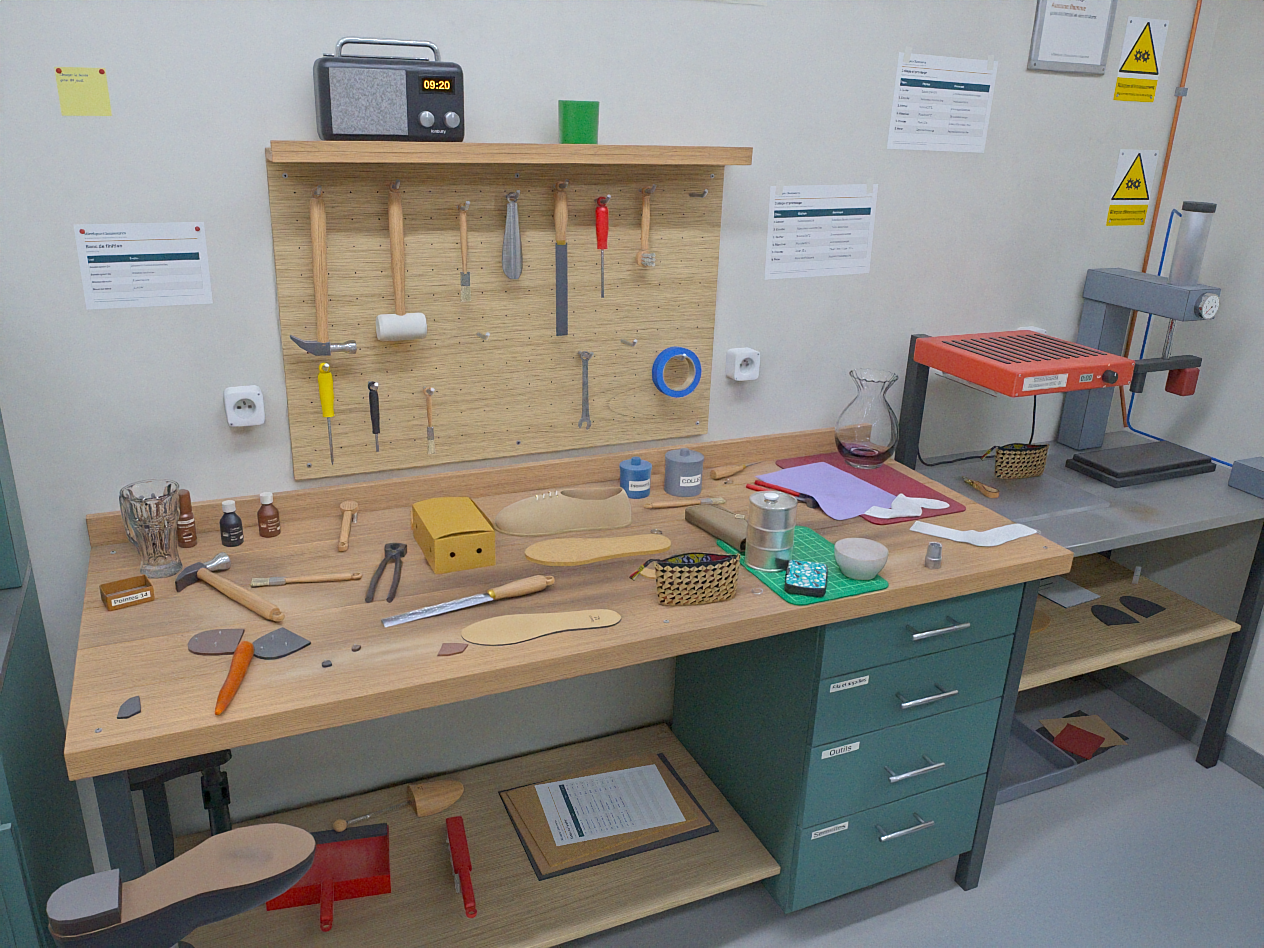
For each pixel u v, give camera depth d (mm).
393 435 2046
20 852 1458
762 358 2376
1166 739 2942
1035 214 2574
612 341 2178
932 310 2540
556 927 1936
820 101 2208
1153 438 2825
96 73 1639
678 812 2240
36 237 1684
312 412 1961
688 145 2116
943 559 1951
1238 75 2576
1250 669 2741
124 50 1645
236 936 1884
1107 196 2656
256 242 1831
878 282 2441
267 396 1933
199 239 1789
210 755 1942
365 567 1835
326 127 1729
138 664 1500
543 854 2102
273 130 1779
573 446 2226
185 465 1913
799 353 2415
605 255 2104
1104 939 2215
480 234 1979
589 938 2175
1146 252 2771
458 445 2112
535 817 2209
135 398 1835
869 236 2383
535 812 2224
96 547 1870
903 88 2284
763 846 2168
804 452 2494
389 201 1848
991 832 2538
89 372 1788
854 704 1962
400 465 2074
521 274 2042
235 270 1832
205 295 1825
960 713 2108
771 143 2194
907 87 2287
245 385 1909
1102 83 2519
